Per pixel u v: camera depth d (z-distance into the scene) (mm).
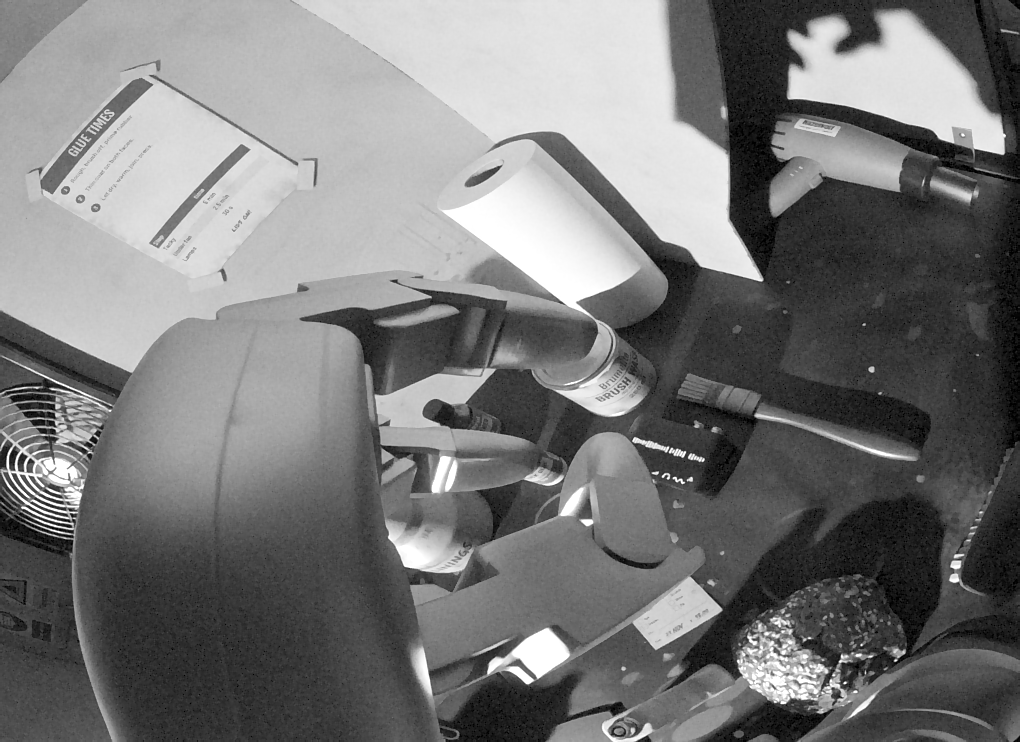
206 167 301
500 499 449
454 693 339
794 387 323
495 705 309
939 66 191
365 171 374
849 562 228
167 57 223
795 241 384
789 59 322
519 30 209
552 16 182
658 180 327
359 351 69
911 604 180
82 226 267
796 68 330
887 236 317
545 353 122
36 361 279
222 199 323
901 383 264
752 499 300
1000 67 133
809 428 291
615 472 99
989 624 51
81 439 361
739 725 194
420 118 368
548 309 120
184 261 332
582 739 243
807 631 193
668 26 152
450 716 323
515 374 536
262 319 70
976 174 258
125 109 232
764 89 398
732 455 312
